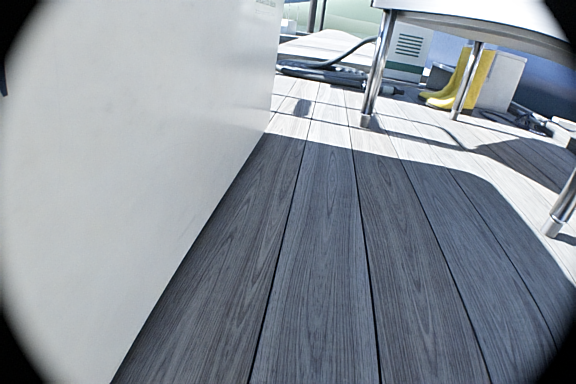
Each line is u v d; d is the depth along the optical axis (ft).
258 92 2.024
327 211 1.826
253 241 1.510
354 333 1.111
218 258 1.379
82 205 0.550
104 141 0.582
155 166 0.826
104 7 0.479
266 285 1.273
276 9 2.005
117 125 0.615
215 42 1.064
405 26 6.126
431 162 2.738
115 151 0.627
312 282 1.317
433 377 0.966
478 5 1.897
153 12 0.638
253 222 1.647
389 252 1.552
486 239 1.743
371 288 1.337
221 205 1.755
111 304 0.711
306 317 1.154
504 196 2.301
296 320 1.138
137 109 0.677
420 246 1.623
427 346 1.079
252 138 2.145
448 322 1.185
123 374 0.860
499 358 1.032
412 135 3.403
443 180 2.420
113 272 0.702
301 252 1.479
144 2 0.593
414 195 2.133
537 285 1.409
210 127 1.217
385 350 1.055
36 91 0.385
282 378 0.931
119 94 0.596
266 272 1.338
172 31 0.746
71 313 0.554
